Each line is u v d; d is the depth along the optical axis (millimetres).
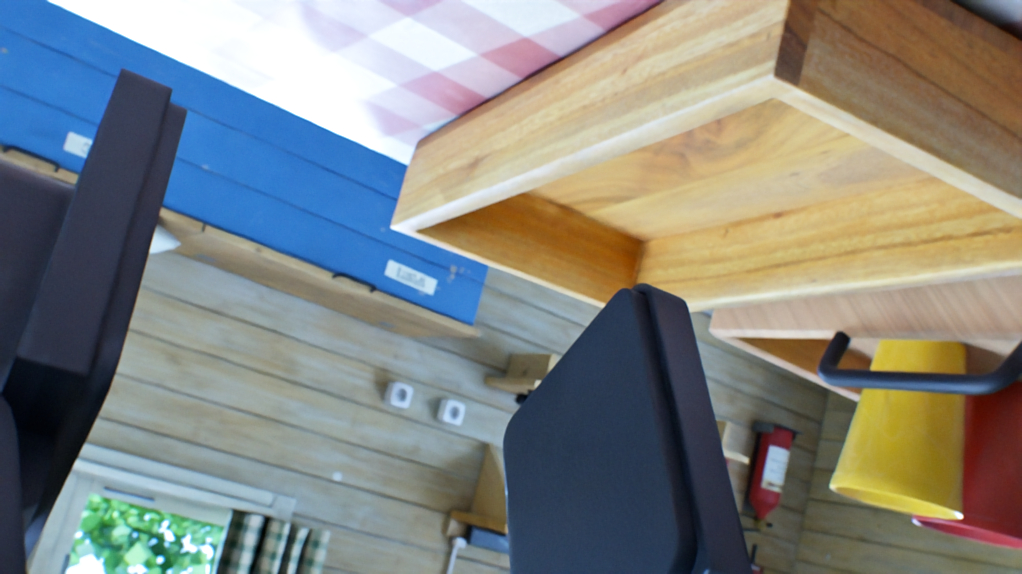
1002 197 341
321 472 3217
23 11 2441
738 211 543
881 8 323
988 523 704
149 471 2930
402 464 3362
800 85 308
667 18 373
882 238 458
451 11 440
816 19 313
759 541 4169
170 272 2999
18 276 95
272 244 2737
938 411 664
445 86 518
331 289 2918
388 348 3350
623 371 123
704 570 102
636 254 631
